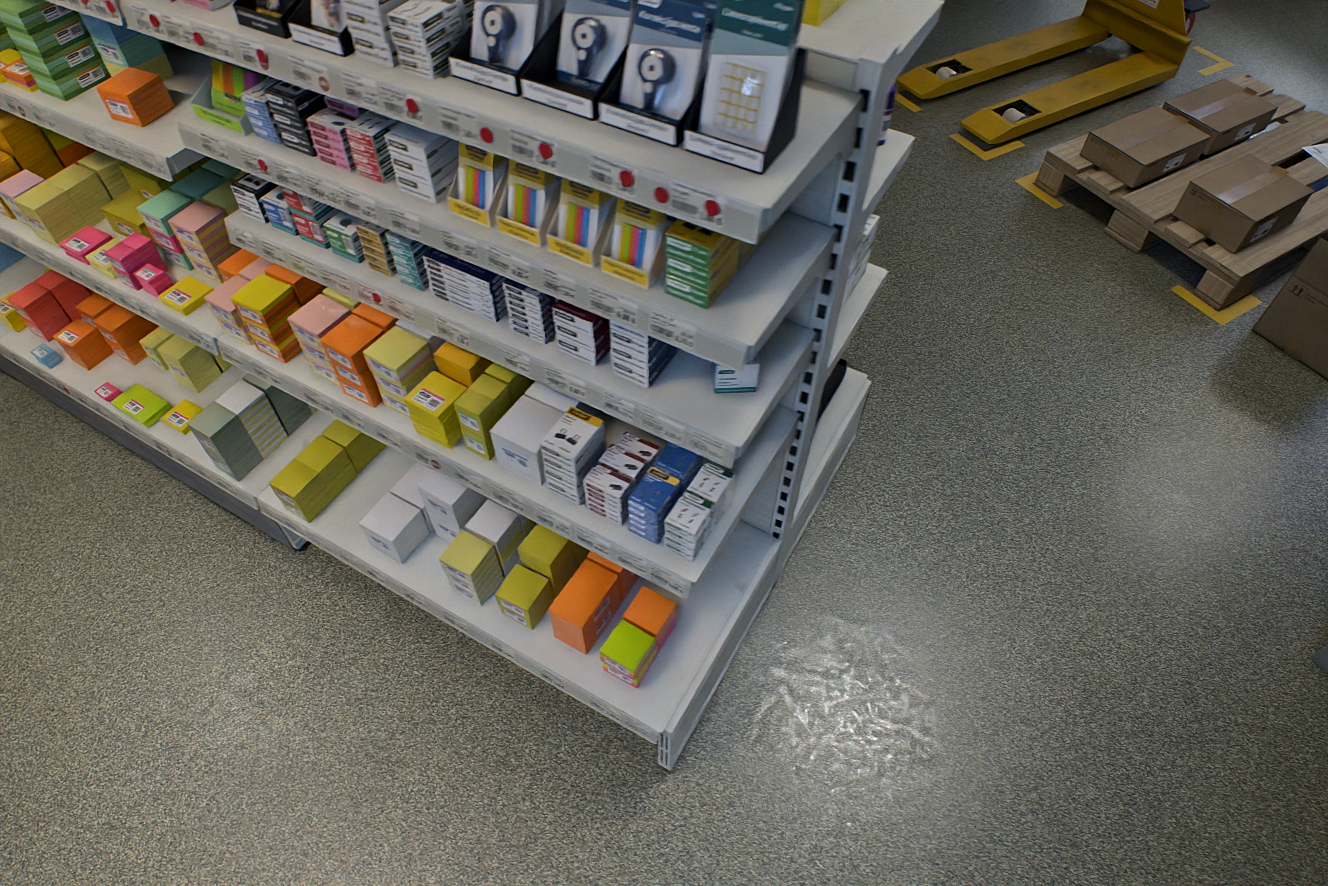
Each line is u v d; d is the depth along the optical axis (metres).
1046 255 2.795
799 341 1.303
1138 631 1.927
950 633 1.923
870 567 2.032
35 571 1.999
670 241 1.004
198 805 1.665
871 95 1.003
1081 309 2.627
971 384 2.417
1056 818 1.666
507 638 1.639
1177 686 1.842
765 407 1.217
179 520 2.098
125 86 1.382
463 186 1.159
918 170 3.101
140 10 1.168
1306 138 3.031
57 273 2.139
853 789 1.702
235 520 2.100
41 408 2.330
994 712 1.805
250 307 1.442
